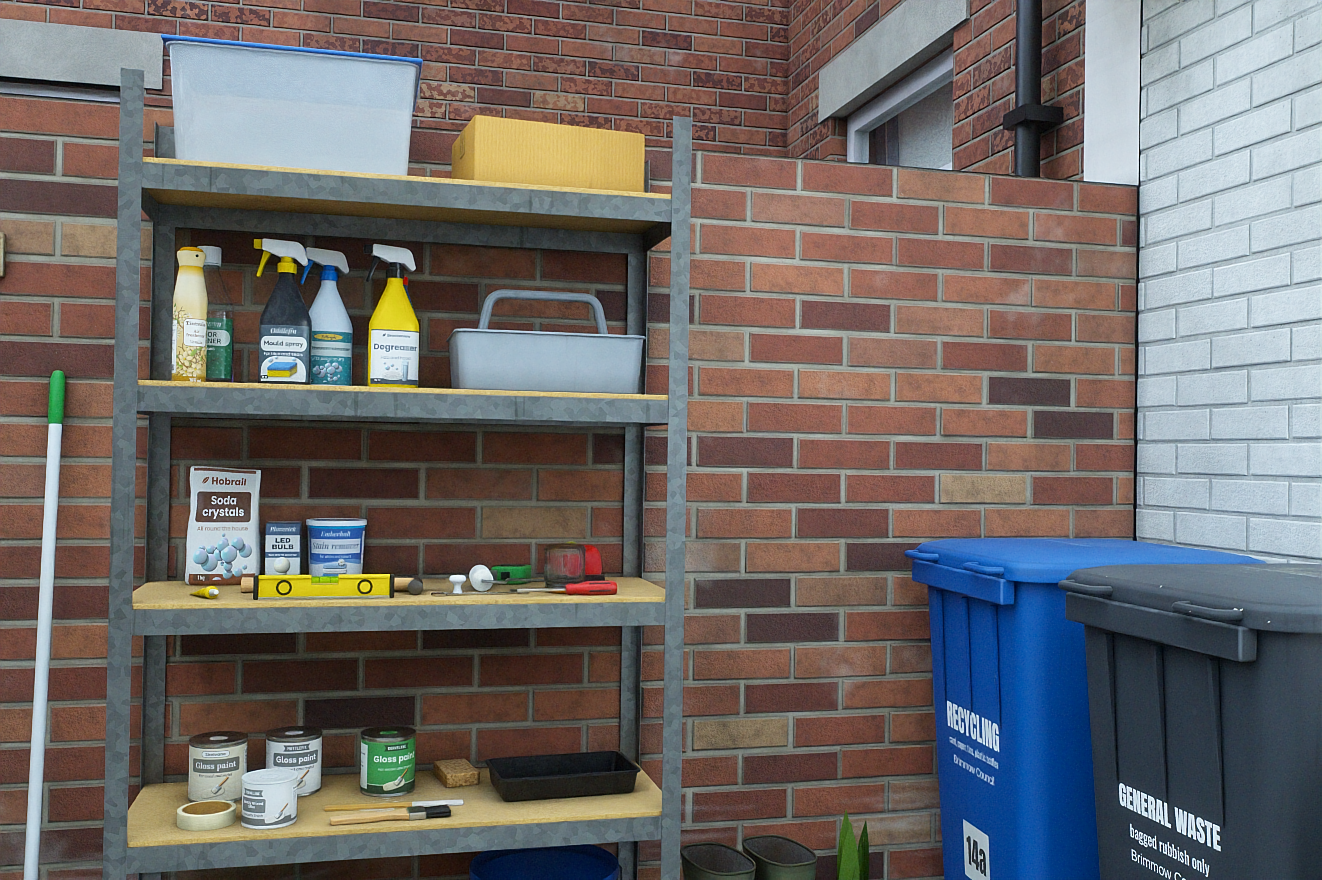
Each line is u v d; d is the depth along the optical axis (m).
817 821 2.592
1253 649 1.570
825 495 2.604
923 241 2.665
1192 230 2.617
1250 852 1.604
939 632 2.456
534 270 2.452
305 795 2.191
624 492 2.487
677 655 2.142
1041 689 2.135
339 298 2.283
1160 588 1.749
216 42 1.979
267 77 2.159
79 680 2.235
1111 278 2.787
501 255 2.436
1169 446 2.680
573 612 2.098
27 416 2.221
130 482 1.922
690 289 2.537
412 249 2.391
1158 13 2.748
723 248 2.552
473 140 2.128
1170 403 2.678
